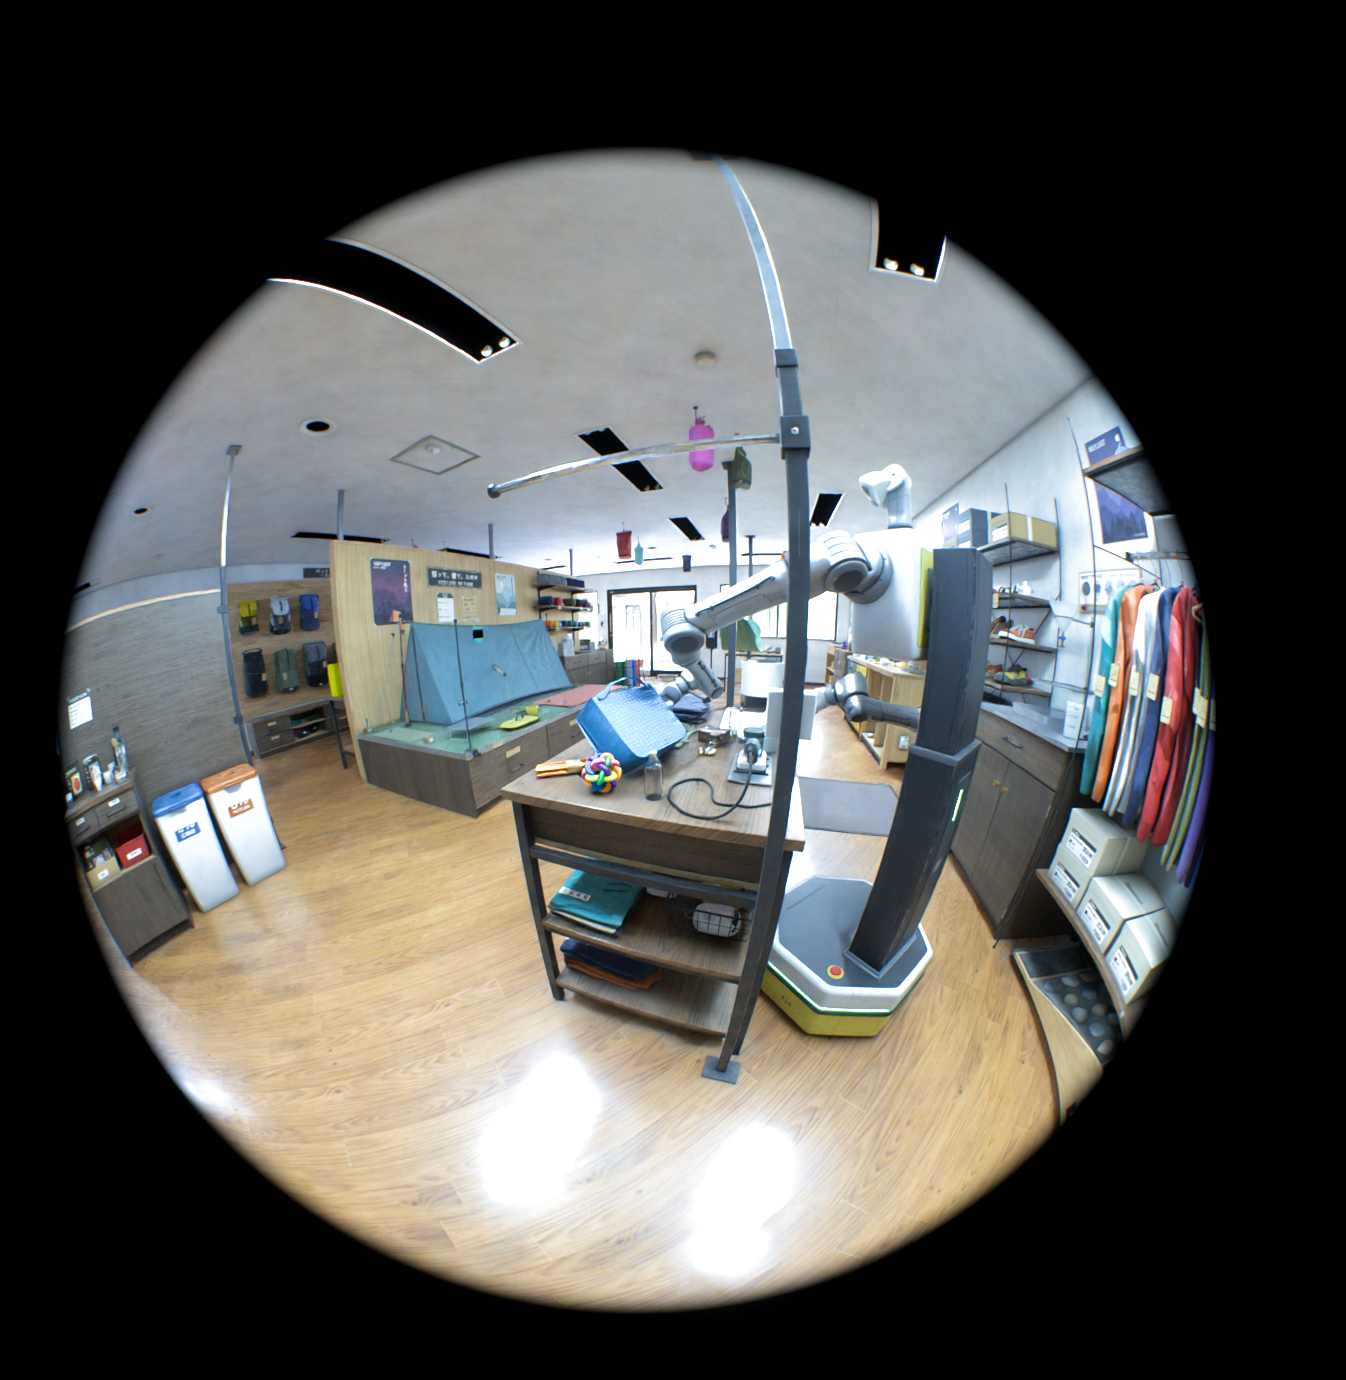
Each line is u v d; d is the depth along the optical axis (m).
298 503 2.005
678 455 2.323
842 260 0.468
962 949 0.978
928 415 1.262
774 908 0.633
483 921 1.345
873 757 3.042
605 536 4.768
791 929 0.985
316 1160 0.284
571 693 3.888
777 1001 0.925
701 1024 0.815
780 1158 0.488
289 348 0.550
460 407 1.471
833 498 2.926
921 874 0.661
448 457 2.032
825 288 0.641
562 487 2.894
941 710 0.612
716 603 0.745
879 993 0.711
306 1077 0.532
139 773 0.788
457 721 2.705
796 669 0.451
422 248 0.387
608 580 8.123
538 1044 0.850
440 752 2.145
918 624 0.623
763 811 0.667
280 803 2.196
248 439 0.960
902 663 2.916
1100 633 0.803
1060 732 0.865
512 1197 0.397
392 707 2.881
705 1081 0.736
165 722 0.954
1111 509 0.528
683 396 1.559
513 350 1.093
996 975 0.805
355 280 0.400
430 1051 0.768
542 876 1.655
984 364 0.666
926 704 0.642
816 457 2.138
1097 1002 0.358
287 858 1.563
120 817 0.541
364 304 0.542
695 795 0.745
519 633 3.796
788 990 0.880
